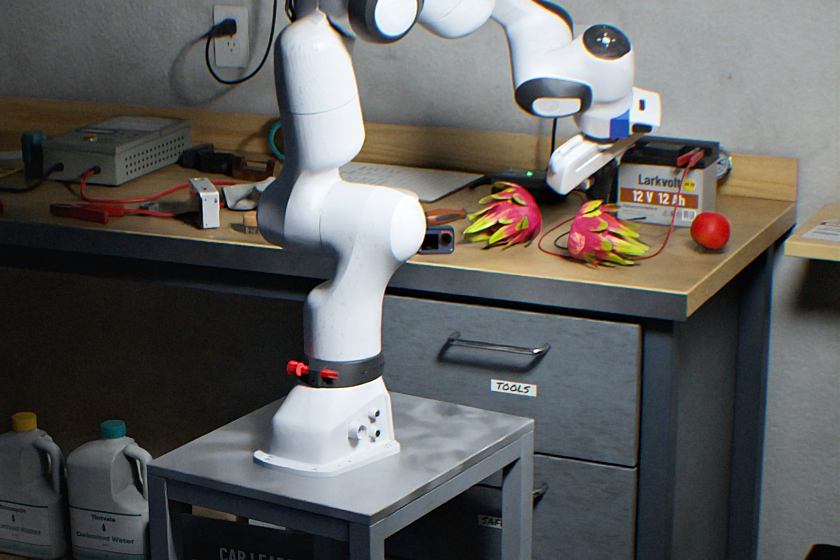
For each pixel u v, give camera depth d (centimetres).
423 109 389.0
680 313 310.4
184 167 397.9
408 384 339.9
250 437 317.0
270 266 343.6
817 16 345.6
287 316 419.7
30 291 449.7
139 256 355.9
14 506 408.6
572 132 375.7
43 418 459.9
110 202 374.1
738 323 372.2
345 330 301.7
